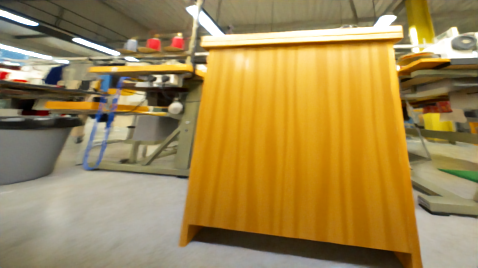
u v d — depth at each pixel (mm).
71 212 514
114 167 884
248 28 7655
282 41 461
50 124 777
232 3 6358
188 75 858
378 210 349
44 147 779
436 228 479
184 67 759
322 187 374
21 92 1394
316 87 431
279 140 413
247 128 432
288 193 382
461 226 491
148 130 1013
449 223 505
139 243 397
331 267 345
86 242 396
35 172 761
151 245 391
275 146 411
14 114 1354
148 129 1016
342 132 396
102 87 759
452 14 6434
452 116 1952
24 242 391
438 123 2546
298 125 415
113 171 891
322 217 361
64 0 5392
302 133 409
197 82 941
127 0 6291
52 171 869
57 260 345
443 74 656
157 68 780
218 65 490
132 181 764
